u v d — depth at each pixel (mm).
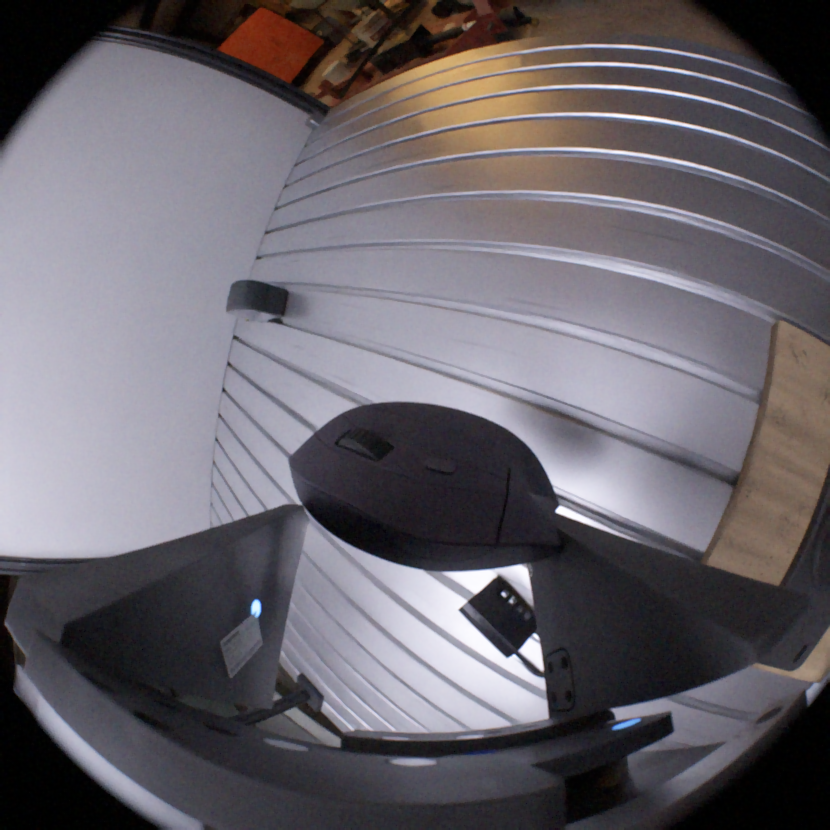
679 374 153
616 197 173
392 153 321
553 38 177
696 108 107
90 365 346
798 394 88
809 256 75
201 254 450
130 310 382
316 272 387
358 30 1380
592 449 187
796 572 67
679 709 102
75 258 261
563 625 64
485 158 252
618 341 189
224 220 455
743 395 131
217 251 472
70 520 339
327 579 345
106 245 301
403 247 312
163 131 276
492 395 233
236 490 510
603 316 185
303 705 652
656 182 151
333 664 336
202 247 446
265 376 450
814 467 76
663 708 112
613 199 175
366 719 296
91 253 284
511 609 191
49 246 208
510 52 216
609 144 169
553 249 207
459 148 260
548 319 214
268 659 64
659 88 123
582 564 61
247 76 306
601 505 179
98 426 381
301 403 382
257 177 461
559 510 197
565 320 202
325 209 395
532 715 177
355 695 311
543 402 221
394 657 273
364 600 302
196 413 545
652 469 161
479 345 241
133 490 461
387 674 278
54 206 182
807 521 73
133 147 250
